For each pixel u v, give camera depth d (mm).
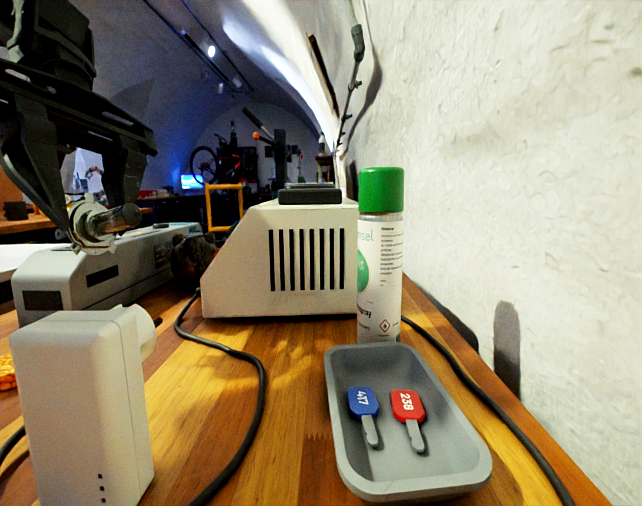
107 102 276
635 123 186
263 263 363
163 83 5513
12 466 187
